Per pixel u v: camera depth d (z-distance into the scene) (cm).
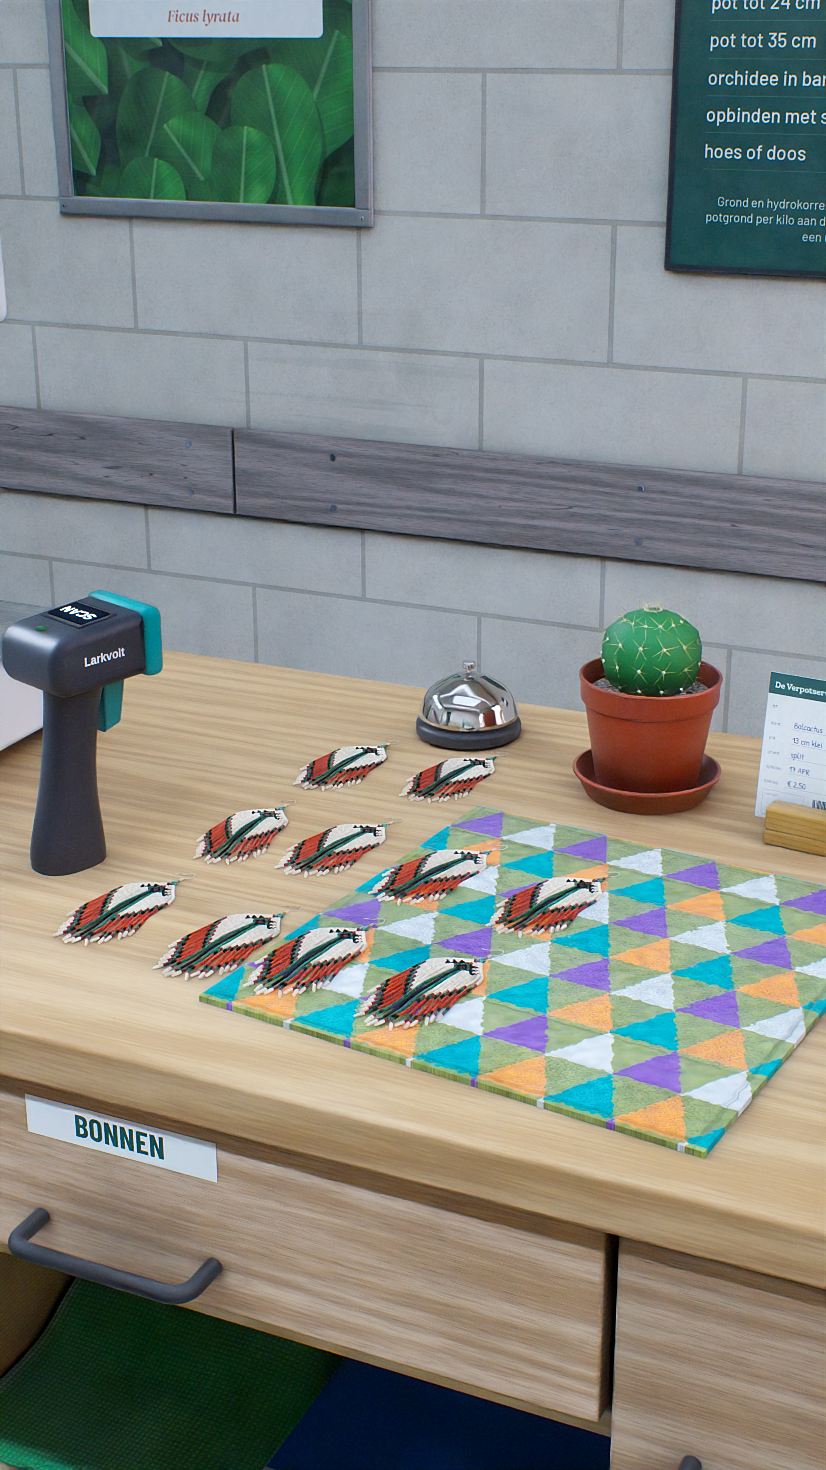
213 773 146.8
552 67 264.4
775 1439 98.0
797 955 117.3
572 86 264.1
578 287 273.0
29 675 124.9
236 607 315.2
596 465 278.6
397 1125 100.5
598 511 280.7
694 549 276.4
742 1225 93.4
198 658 173.0
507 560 291.7
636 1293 98.7
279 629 313.1
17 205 307.8
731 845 133.8
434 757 149.8
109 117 295.0
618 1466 102.9
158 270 300.8
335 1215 105.8
